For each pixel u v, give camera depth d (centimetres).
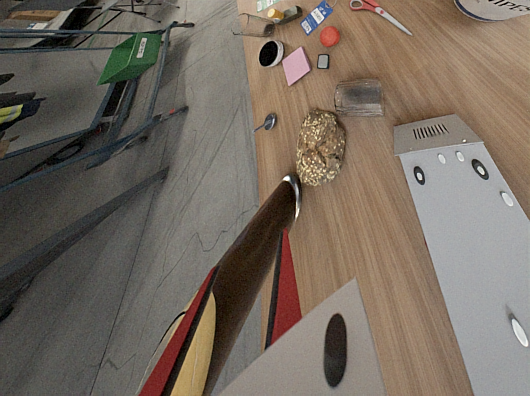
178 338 6.8
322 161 26.0
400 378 20.6
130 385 95.7
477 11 26.6
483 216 16.7
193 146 133.3
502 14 23.8
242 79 144.0
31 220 156.8
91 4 343.5
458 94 26.4
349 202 26.0
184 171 127.3
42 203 160.8
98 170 156.1
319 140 27.6
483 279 15.8
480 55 27.5
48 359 112.9
